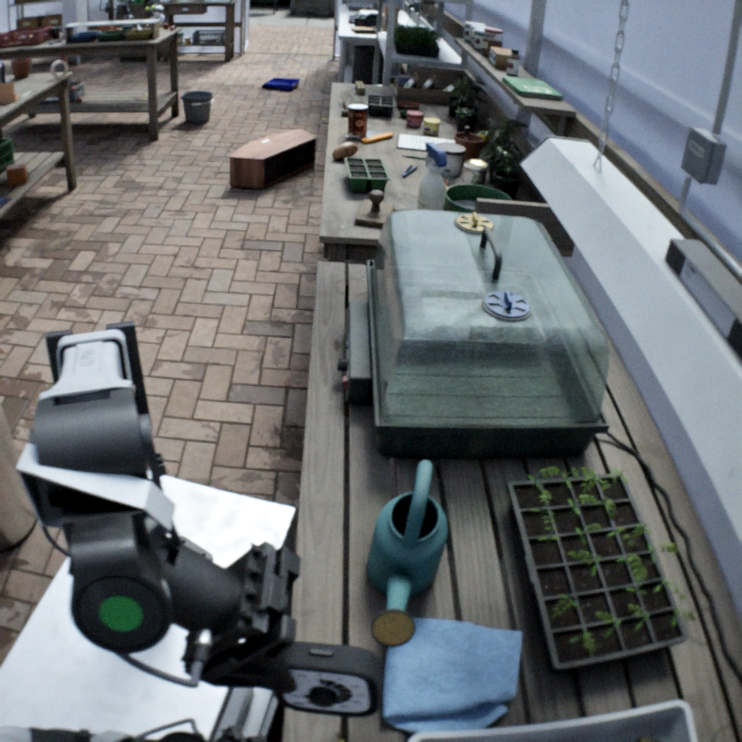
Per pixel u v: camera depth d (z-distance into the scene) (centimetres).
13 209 368.4
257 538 90.1
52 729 37.1
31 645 67.3
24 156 383.3
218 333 269.4
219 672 36.1
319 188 414.8
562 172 79.4
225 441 212.7
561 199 75.8
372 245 171.9
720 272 49.0
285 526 92.7
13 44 456.8
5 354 243.0
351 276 158.3
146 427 37.0
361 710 41.1
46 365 240.5
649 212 66.1
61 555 161.7
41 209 369.7
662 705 55.6
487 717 61.0
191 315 279.6
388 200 188.7
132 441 35.3
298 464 205.4
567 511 88.6
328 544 88.0
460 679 66.0
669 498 93.7
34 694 60.5
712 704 57.3
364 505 95.2
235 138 500.1
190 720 48.1
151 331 266.7
